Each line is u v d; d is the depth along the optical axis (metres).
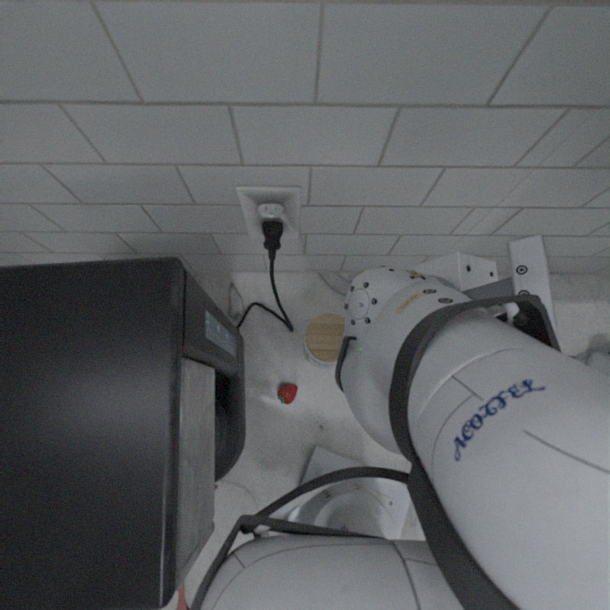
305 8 0.207
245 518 0.155
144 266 0.258
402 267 0.617
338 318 0.511
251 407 0.572
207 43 0.228
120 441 0.225
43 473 0.220
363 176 0.364
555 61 0.238
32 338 0.243
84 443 0.225
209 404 0.327
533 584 0.083
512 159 0.336
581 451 0.081
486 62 0.239
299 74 0.249
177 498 0.227
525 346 0.127
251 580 0.124
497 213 0.435
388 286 0.279
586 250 0.542
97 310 0.249
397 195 0.397
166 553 0.209
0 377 0.236
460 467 0.103
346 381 0.270
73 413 0.230
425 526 0.123
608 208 0.422
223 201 0.412
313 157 0.335
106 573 0.205
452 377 0.127
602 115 0.283
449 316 0.154
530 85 0.257
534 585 0.083
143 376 0.236
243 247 0.539
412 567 0.127
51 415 0.229
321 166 0.348
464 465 0.102
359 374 0.231
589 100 0.269
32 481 0.218
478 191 0.389
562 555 0.079
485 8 0.206
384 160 0.339
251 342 0.602
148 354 0.240
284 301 0.622
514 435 0.092
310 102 0.273
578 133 0.303
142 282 0.255
